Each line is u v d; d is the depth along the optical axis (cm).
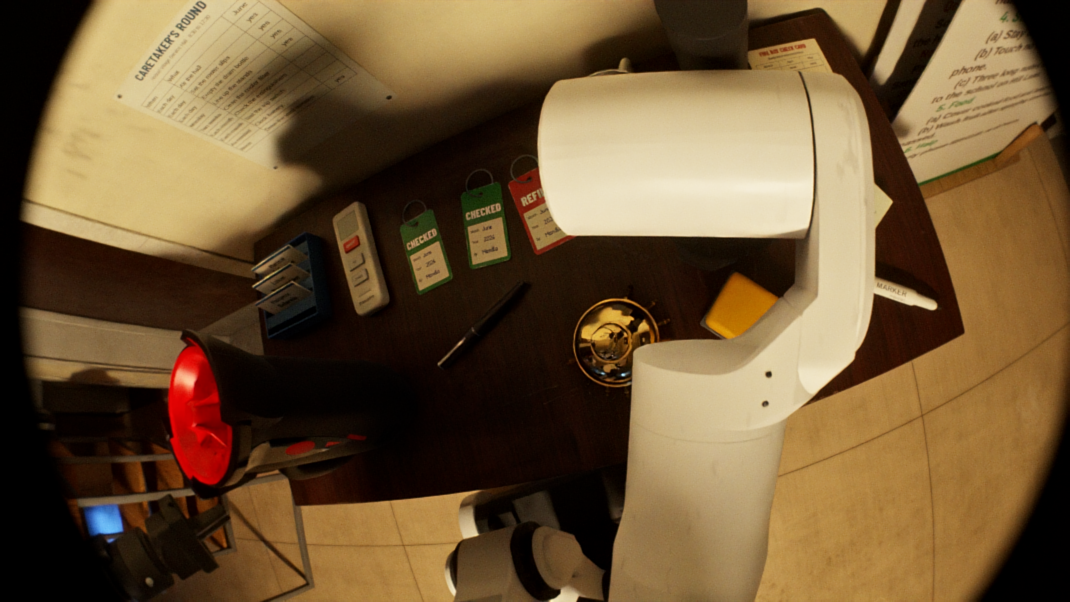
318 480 59.0
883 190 43.3
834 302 13.6
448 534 131.1
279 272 58.8
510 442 51.7
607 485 100.1
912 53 53.4
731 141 14.6
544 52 51.2
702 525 15.5
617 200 16.9
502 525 105.3
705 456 15.4
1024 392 84.0
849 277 13.4
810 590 97.6
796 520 103.5
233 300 137.0
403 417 51.4
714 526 15.5
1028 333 86.2
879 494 97.0
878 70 57.9
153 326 133.2
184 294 118.5
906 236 41.9
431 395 55.4
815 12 50.3
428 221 58.8
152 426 191.5
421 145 63.2
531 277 53.9
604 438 48.8
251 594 154.1
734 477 15.3
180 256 65.8
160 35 27.6
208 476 28.5
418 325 57.3
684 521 15.8
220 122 42.8
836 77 14.0
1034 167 89.7
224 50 33.7
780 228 15.9
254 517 157.0
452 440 53.8
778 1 47.8
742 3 13.9
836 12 50.3
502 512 106.3
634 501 17.6
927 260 40.7
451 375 55.0
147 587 31.3
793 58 48.2
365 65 44.6
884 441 99.4
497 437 52.2
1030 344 85.4
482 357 54.2
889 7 48.7
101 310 103.7
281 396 34.1
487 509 109.1
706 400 15.4
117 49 25.6
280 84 41.8
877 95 66.1
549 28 47.3
